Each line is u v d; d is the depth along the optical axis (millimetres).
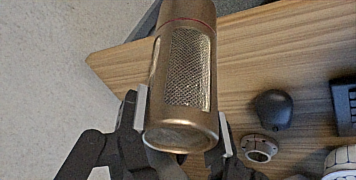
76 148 103
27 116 424
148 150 699
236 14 344
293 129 464
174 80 147
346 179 398
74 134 501
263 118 410
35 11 454
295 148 509
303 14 294
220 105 481
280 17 306
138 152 117
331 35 302
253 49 356
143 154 117
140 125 129
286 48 337
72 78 510
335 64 331
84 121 525
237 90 433
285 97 380
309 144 484
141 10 735
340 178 404
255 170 635
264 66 373
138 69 477
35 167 427
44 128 448
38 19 458
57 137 468
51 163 453
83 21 548
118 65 488
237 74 404
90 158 103
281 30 319
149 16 651
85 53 544
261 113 404
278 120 401
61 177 93
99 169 546
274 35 328
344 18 281
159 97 141
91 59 502
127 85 532
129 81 518
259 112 406
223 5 1108
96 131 113
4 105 395
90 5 569
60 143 472
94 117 549
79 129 512
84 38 546
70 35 515
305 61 343
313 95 385
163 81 147
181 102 139
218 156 150
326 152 486
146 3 760
